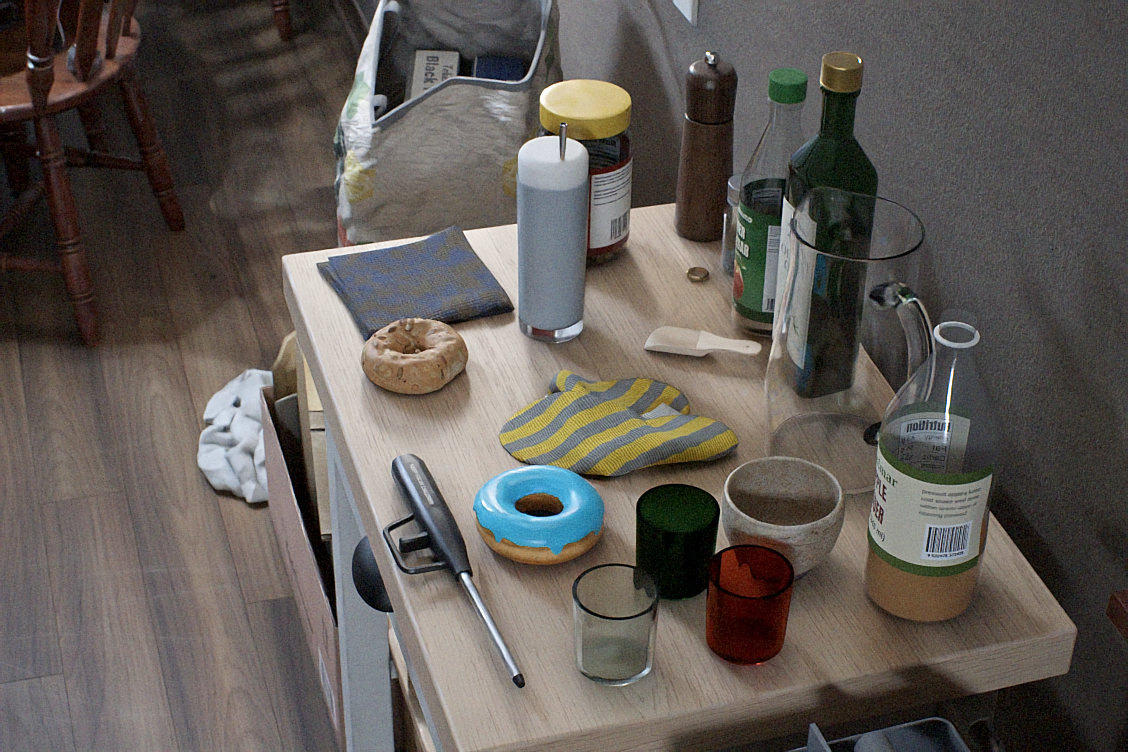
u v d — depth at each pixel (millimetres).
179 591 2824
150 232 3647
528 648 1429
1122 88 1415
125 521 2951
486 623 1430
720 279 1848
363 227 2409
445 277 1829
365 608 1998
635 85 2512
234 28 4384
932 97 1715
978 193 1660
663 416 1634
